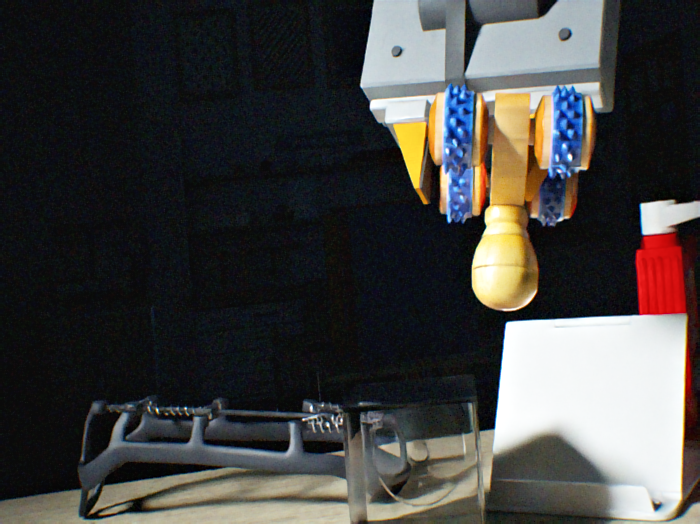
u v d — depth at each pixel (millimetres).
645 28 4991
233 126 5286
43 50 11947
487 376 4959
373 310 2212
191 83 5238
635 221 5279
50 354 5592
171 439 5251
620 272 5517
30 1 11916
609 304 5647
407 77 539
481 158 454
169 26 5225
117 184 12108
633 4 5101
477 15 527
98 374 5637
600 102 509
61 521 694
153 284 5226
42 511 729
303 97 5346
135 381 5671
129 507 713
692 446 712
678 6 4645
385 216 2217
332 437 728
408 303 2230
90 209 12058
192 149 5240
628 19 5172
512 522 580
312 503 670
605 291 5642
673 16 4699
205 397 4663
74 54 12007
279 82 5315
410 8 556
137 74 5201
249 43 5295
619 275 5533
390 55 549
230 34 5269
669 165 4833
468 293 2261
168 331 5242
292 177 5328
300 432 638
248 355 4694
